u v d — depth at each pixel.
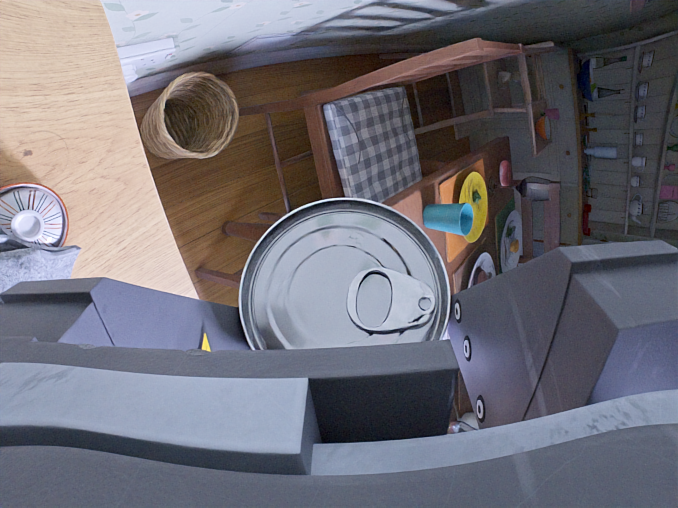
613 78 1.930
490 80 1.522
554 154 2.169
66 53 0.305
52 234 0.279
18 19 0.278
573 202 2.216
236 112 0.963
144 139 0.992
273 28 0.797
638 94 1.760
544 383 0.057
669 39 1.688
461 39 1.702
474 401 0.100
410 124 1.189
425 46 1.803
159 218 0.427
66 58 0.306
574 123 1.965
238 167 1.298
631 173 2.080
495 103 1.580
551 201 1.291
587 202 2.430
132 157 0.387
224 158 1.250
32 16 0.284
